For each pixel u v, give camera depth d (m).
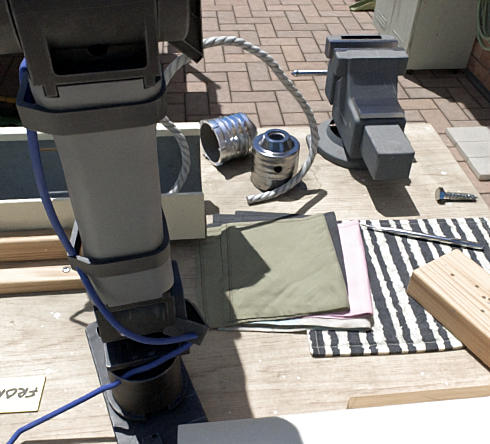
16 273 0.584
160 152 0.683
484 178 2.293
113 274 0.365
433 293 0.564
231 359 0.532
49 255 0.596
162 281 0.387
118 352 0.443
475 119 2.696
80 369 0.517
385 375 0.526
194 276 0.615
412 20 2.839
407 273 0.626
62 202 0.577
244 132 0.756
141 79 0.258
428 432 0.358
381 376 0.525
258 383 0.513
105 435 0.468
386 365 0.535
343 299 0.564
